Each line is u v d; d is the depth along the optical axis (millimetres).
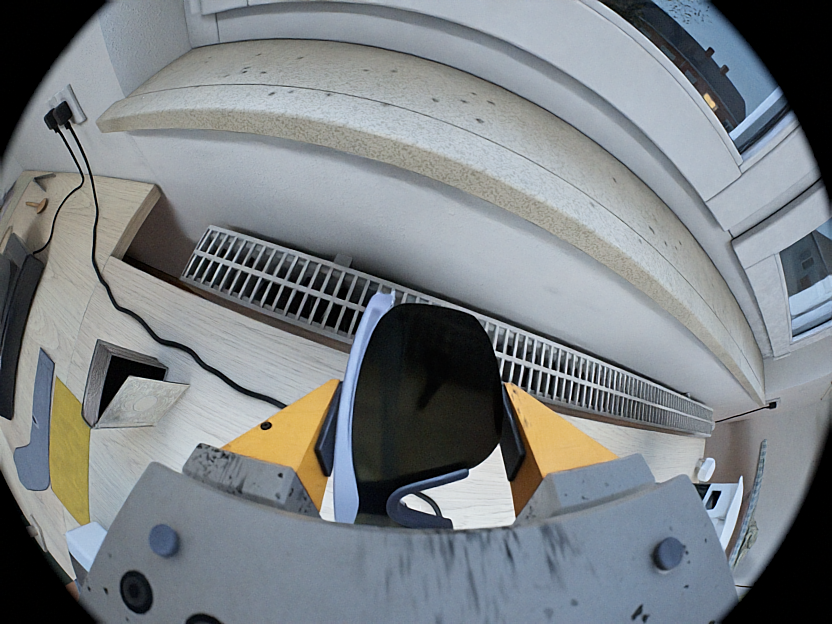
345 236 331
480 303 402
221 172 248
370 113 143
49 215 183
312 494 63
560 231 170
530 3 96
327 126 139
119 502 145
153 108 115
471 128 159
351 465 76
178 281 892
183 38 128
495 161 152
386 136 140
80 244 209
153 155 216
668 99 110
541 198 152
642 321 293
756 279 185
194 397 221
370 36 171
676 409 421
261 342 255
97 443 158
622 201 185
